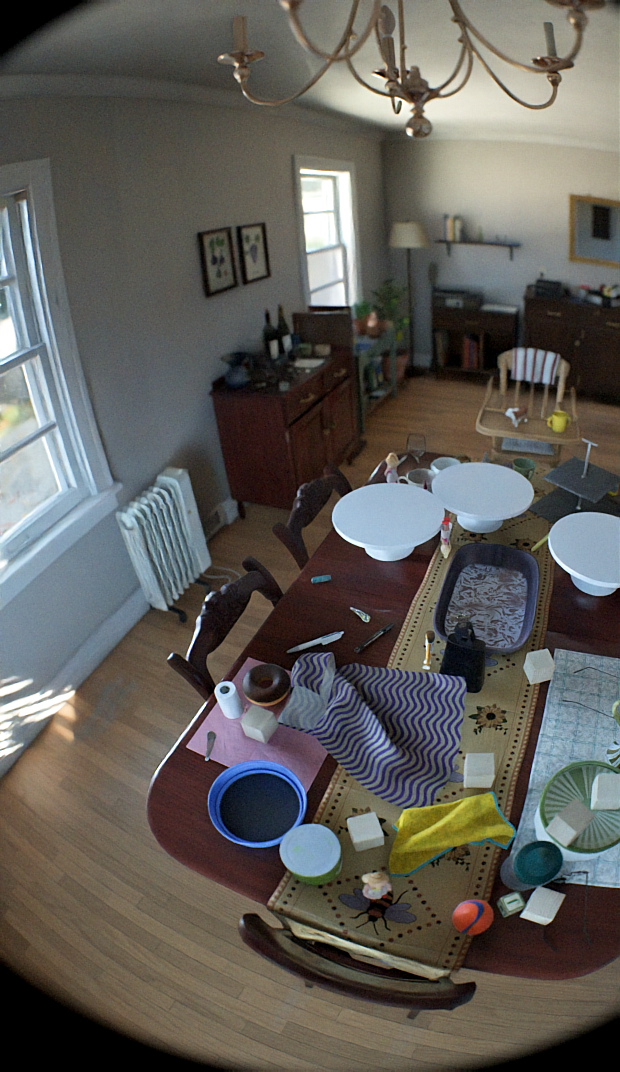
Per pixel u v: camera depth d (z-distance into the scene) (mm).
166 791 836
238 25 488
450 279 4544
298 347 2879
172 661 1031
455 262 4430
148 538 2053
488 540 1440
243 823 782
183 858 716
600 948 505
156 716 1837
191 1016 834
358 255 3965
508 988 894
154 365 2168
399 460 1867
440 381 4735
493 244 4022
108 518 2070
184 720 1825
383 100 2489
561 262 4027
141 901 1171
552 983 876
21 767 1559
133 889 1205
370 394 4168
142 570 2122
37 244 1390
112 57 1104
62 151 1328
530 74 1682
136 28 922
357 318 3929
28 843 1278
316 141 2969
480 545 1342
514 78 1794
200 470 2648
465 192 4000
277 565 2614
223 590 1195
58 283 1536
